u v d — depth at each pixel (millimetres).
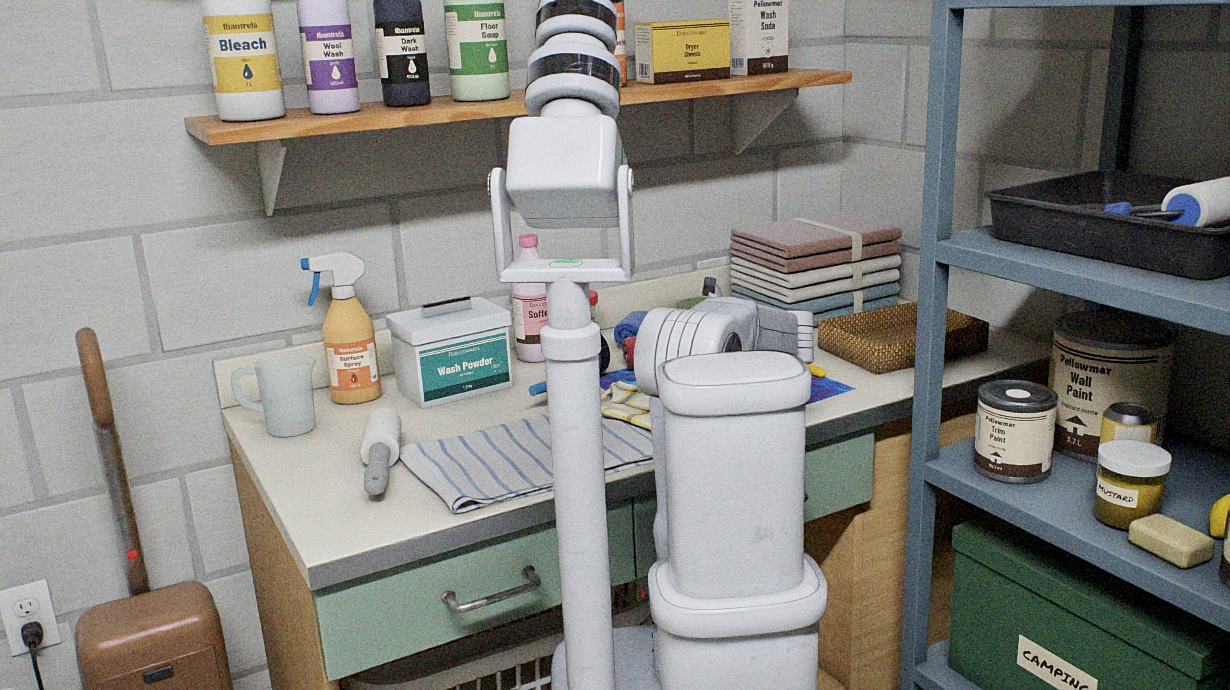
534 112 1013
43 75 1468
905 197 2068
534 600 1381
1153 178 1513
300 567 1244
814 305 1930
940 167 1432
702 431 961
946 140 1425
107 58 1500
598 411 1015
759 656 1022
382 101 1688
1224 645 1295
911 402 1618
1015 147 1813
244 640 1828
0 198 1481
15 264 1510
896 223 2104
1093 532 1352
